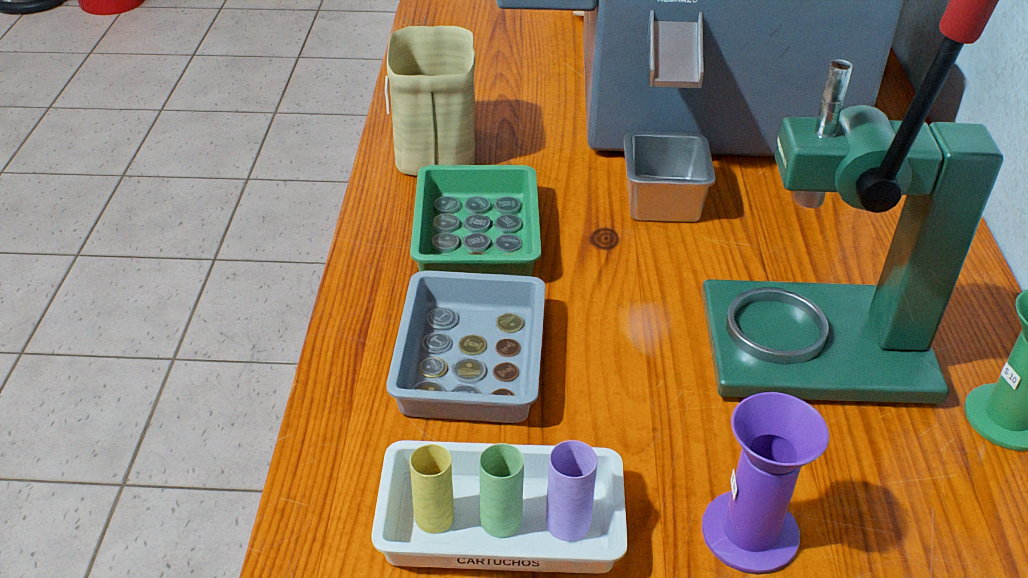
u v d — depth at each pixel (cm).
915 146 64.6
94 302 201.4
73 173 236.1
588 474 60.4
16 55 280.3
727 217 91.9
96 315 198.4
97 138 247.6
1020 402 70.1
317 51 283.0
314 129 251.6
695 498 67.7
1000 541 65.2
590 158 99.0
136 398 181.7
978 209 66.6
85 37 288.7
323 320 80.7
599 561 60.7
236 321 197.6
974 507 67.3
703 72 86.4
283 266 210.7
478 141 101.1
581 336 79.6
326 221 222.7
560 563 61.9
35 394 182.0
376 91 108.4
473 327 79.7
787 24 88.5
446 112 91.5
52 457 171.0
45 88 266.2
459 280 80.2
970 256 88.0
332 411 73.3
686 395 74.9
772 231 90.4
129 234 218.4
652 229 90.3
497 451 63.0
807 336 76.7
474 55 92.0
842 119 66.7
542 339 79.3
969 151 64.2
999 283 85.2
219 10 302.9
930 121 105.3
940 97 104.5
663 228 90.5
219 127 251.9
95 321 197.1
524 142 101.0
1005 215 89.1
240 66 276.0
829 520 66.4
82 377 185.5
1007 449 71.2
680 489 68.3
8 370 186.6
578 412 73.5
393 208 92.3
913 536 65.5
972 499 67.8
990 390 74.9
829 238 89.7
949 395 75.2
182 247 215.1
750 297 79.2
